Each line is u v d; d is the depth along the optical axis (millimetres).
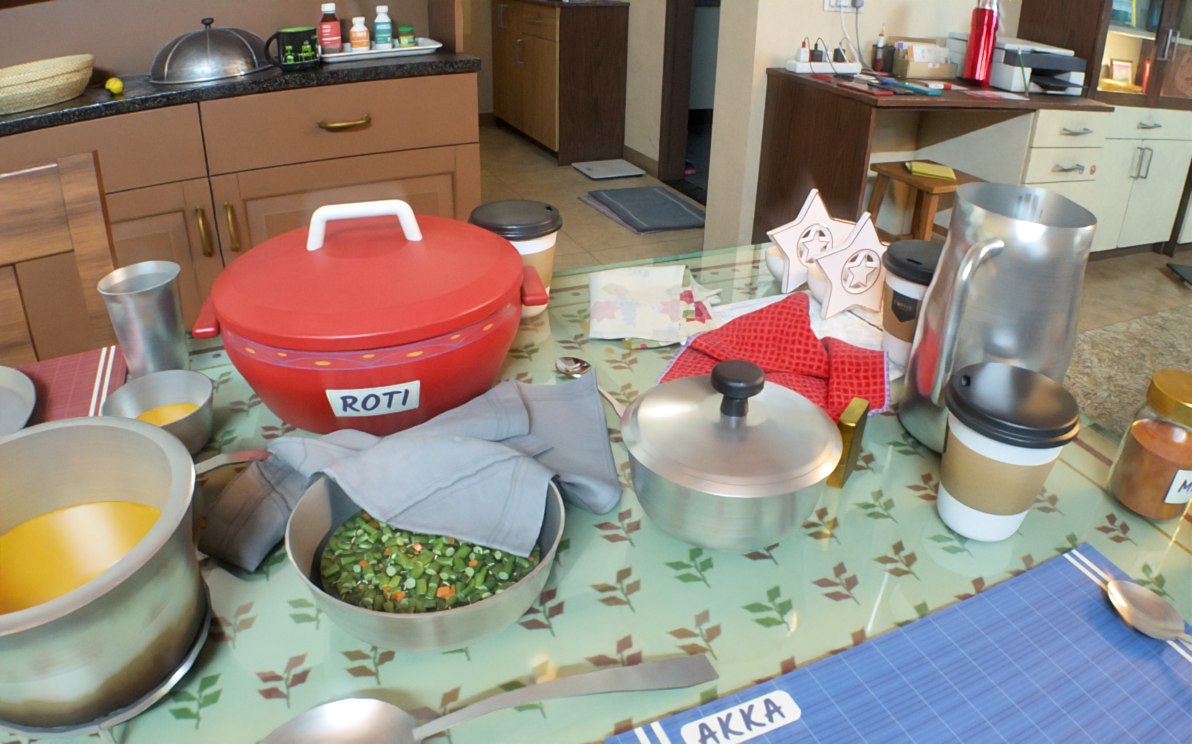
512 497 472
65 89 1486
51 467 418
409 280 571
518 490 472
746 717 387
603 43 3977
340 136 1712
